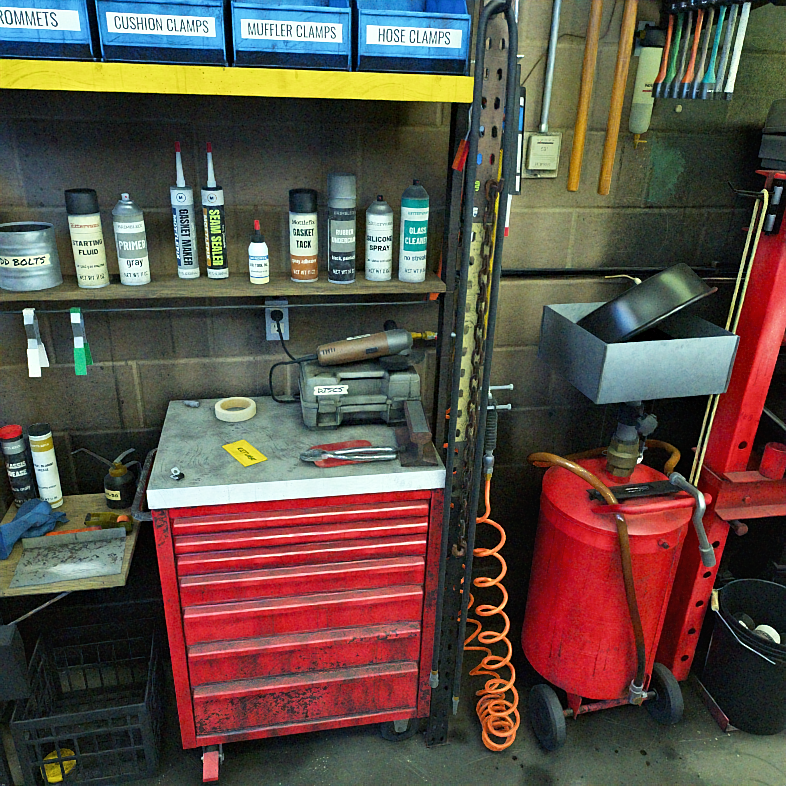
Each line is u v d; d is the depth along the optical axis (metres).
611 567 1.794
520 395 2.113
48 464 1.808
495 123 1.324
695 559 2.078
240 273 1.725
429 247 1.870
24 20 1.147
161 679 2.115
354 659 1.804
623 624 1.864
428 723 1.992
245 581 1.607
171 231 1.731
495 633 1.861
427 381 2.036
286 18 1.216
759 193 1.635
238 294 1.603
